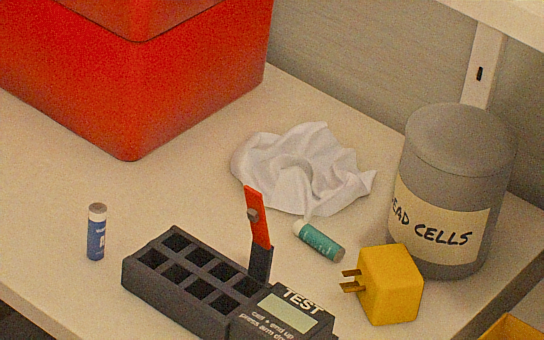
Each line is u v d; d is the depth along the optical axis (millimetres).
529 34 724
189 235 1127
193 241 1122
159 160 1250
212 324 1057
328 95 1364
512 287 1188
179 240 1131
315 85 1389
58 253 1136
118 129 1222
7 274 1109
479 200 1116
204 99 1285
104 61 1196
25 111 1285
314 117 1331
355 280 1133
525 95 1235
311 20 1357
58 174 1218
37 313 1088
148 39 1169
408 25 1285
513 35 731
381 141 1313
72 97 1243
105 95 1213
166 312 1087
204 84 1273
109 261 1136
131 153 1234
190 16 1204
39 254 1133
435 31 1269
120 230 1168
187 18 1202
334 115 1338
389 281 1088
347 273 1114
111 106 1214
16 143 1246
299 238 1187
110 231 1166
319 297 1132
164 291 1077
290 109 1337
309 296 1131
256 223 1051
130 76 1186
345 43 1342
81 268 1125
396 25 1294
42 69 1254
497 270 1184
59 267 1123
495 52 1222
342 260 1171
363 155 1292
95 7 1174
